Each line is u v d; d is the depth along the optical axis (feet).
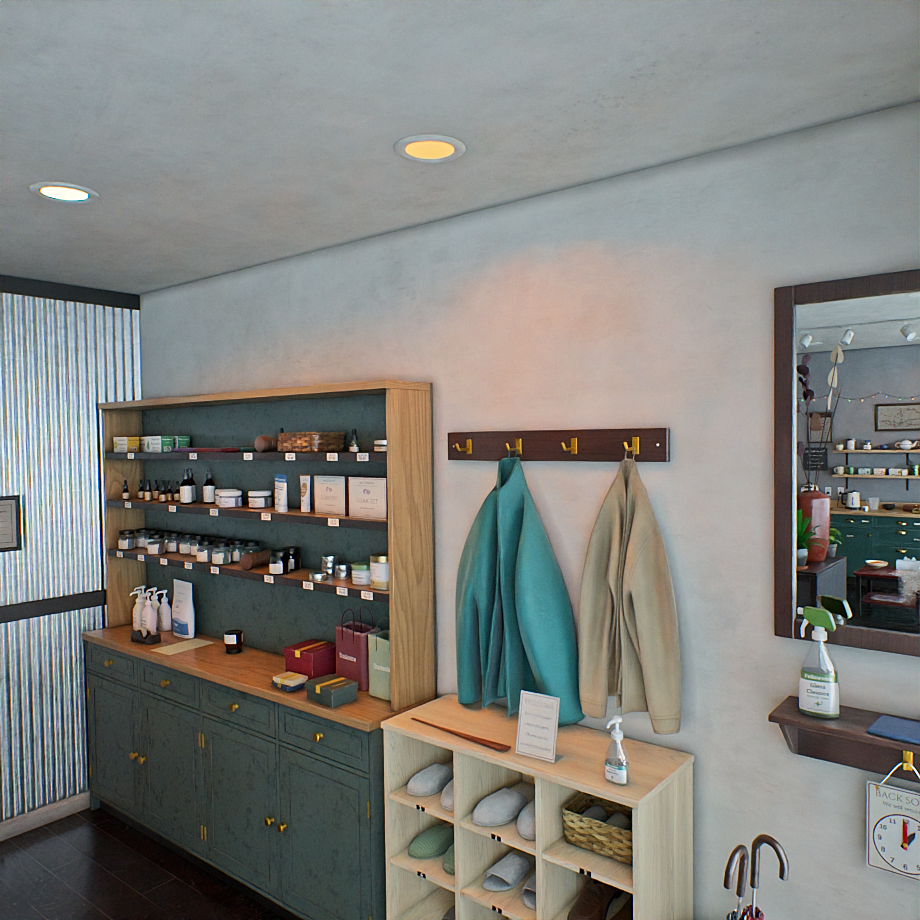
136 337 13.271
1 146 6.581
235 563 11.036
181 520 12.475
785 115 6.155
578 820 6.970
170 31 4.781
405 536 8.710
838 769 6.442
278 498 10.141
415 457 8.829
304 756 9.069
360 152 6.825
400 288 9.392
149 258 10.624
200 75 5.358
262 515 10.036
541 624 7.628
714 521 7.036
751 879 6.237
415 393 8.819
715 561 7.043
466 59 5.181
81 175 7.315
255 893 9.997
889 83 5.618
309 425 10.407
